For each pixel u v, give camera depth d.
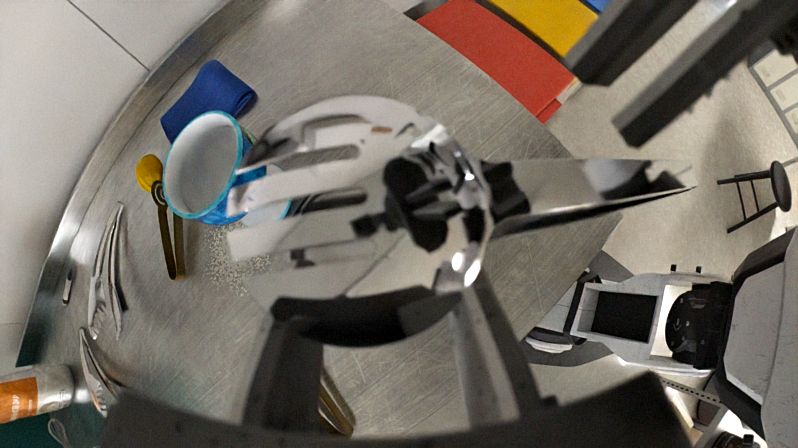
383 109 0.084
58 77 0.218
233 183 0.233
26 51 0.140
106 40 0.265
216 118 0.250
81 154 0.357
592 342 0.929
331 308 0.066
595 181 0.096
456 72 0.389
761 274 0.147
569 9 0.736
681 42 1.352
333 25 0.422
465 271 0.076
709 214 1.119
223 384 0.329
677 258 1.103
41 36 0.150
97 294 0.303
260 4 0.446
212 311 0.349
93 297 0.296
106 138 0.365
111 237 0.380
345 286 0.066
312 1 0.440
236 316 0.347
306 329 0.066
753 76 1.265
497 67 0.699
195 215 0.225
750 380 0.115
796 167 1.061
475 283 0.077
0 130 0.155
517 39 0.715
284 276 0.066
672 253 1.111
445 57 0.395
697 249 1.095
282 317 0.066
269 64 0.416
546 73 0.690
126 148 0.420
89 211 0.405
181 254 0.357
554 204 0.088
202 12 0.400
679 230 1.127
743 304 0.165
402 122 0.082
